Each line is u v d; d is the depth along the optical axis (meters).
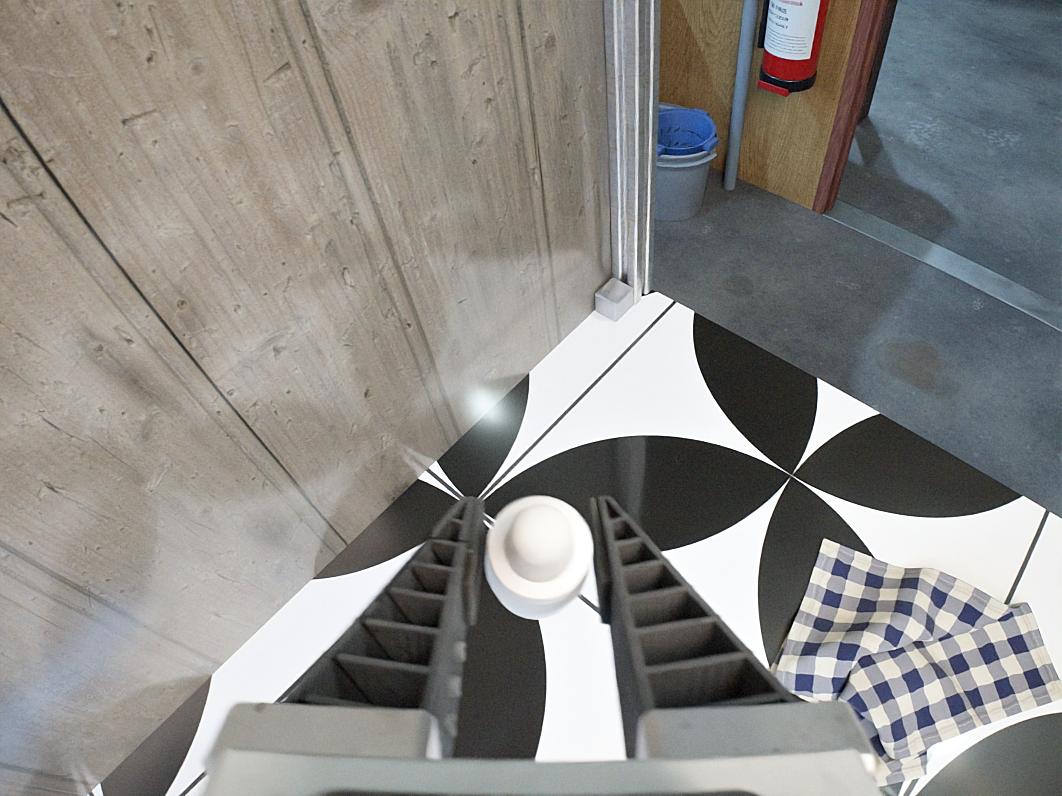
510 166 0.453
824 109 1.759
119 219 0.270
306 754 0.061
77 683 0.381
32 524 0.307
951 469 0.512
